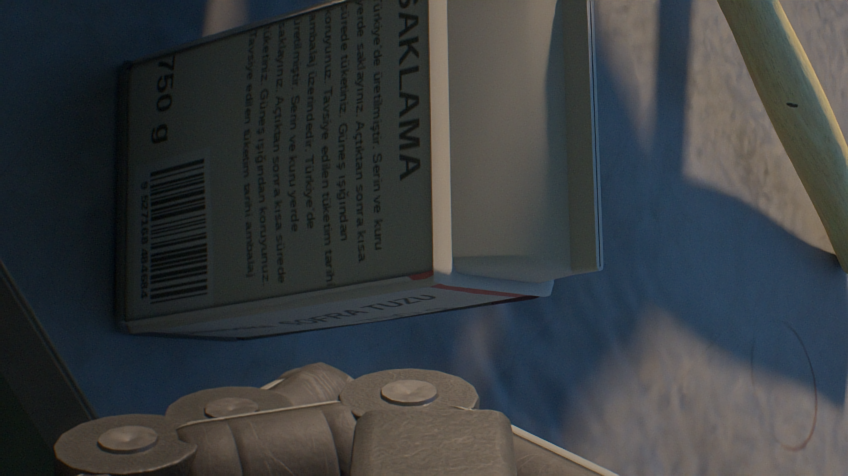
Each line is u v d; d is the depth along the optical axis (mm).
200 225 442
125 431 186
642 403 668
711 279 726
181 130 451
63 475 179
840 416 808
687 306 707
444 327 574
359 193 409
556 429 619
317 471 189
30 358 449
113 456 180
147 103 463
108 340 457
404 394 201
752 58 722
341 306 424
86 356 450
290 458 188
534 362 613
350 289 409
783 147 799
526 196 395
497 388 593
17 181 440
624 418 656
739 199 757
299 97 426
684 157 722
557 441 618
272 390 253
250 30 442
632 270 676
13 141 440
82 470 177
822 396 796
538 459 185
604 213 665
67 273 449
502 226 395
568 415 626
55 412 458
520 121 399
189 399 246
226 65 445
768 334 761
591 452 635
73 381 446
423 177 399
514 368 603
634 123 693
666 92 717
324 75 422
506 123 399
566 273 396
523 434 193
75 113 458
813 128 747
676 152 717
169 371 473
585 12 404
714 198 738
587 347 642
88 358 450
